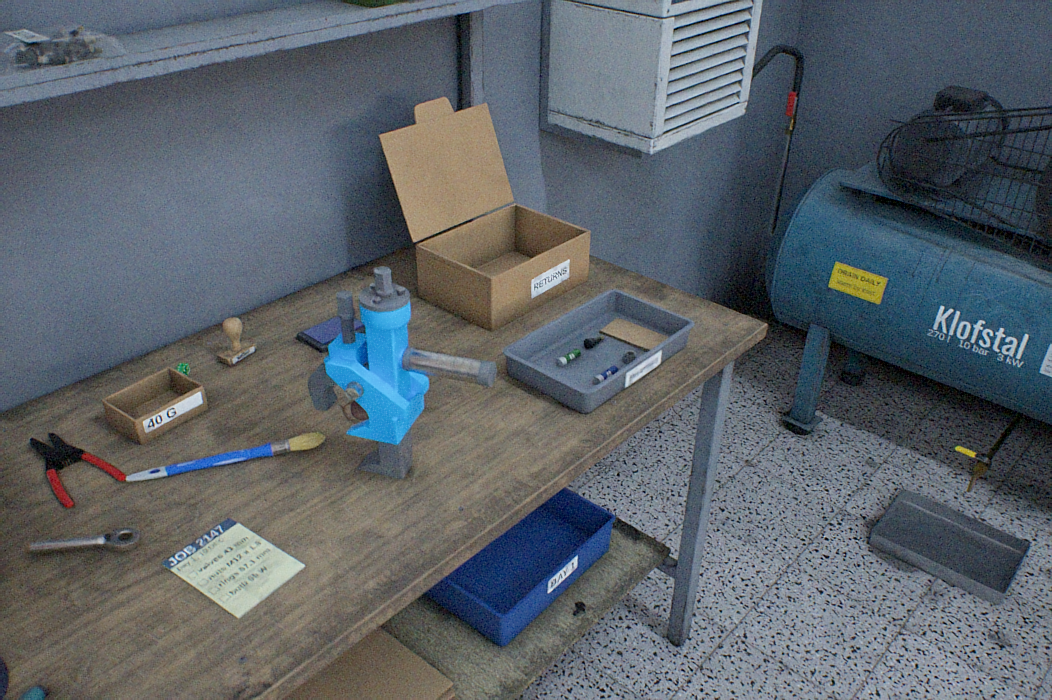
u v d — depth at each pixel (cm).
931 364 246.8
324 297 173.9
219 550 116.0
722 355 158.6
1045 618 223.6
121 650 102.8
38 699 95.4
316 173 170.9
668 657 211.5
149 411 141.0
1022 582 233.7
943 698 203.3
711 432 179.4
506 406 144.4
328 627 106.1
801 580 232.8
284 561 114.6
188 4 140.6
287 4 153.4
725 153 289.1
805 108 303.6
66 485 126.5
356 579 112.5
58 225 138.1
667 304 173.9
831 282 254.2
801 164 312.4
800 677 207.4
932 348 242.4
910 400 302.8
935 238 240.0
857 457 276.3
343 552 116.4
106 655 102.2
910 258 241.2
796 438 283.9
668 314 161.2
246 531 119.0
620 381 146.2
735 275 329.0
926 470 271.6
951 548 243.2
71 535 118.2
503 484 128.3
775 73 294.5
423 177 170.6
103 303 148.3
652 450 277.5
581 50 196.5
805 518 252.7
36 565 113.7
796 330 340.0
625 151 200.4
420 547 117.4
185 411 138.6
